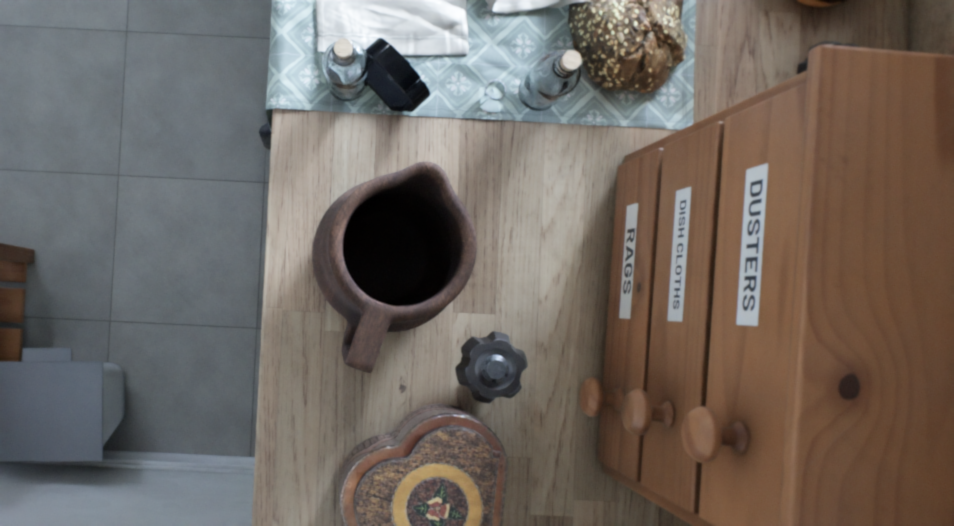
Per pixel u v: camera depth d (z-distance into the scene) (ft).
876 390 1.414
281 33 2.447
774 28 2.468
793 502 1.408
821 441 1.410
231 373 5.362
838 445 1.410
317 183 2.444
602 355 2.430
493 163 2.449
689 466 1.805
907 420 1.413
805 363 1.415
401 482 2.184
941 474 1.410
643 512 2.414
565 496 2.414
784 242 1.509
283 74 2.442
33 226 5.390
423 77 2.454
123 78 5.428
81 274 5.380
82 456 4.494
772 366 1.514
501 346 2.272
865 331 1.418
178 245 5.390
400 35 2.451
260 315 5.377
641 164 2.224
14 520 3.781
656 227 2.113
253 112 5.425
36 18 5.439
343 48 2.114
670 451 1.904
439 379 2.425
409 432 2.220
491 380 2.262
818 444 1.410
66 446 4.495
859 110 1.432
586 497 2.414
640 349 2.126
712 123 1.906
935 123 1.431
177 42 5.439
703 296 1.806
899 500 1.408
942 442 1.411
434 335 2.429
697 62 2.463
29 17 5.439
